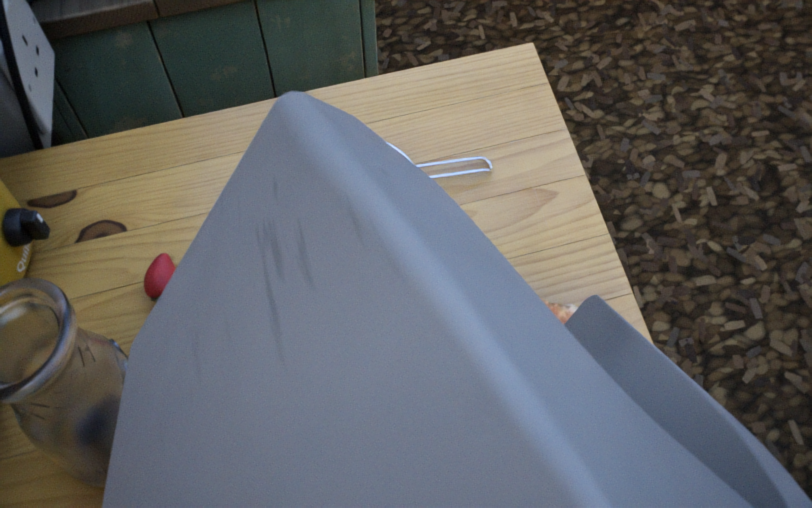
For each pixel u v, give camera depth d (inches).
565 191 20.85
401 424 2.83
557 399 2.69
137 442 4.36
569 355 3.18
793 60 70.79
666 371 5.27
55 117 28.58
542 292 19.30
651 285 59.15
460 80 22.94
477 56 23.42
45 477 17.12
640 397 5.37
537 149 21.59
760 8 74.28
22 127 21.72
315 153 3.74
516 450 2.51
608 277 19.49
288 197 3.80
